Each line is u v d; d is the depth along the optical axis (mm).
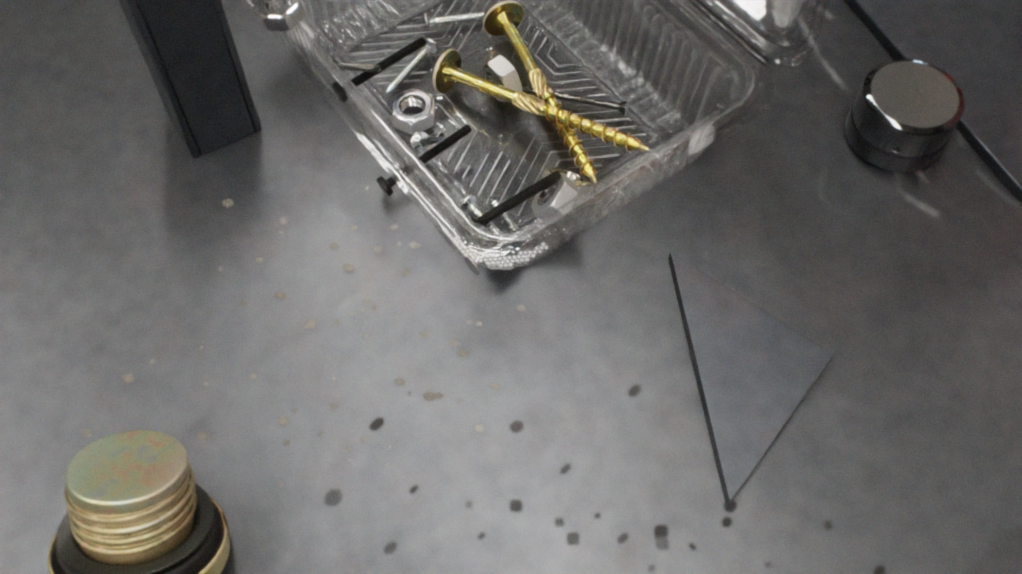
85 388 356
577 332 370
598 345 367
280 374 360
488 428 350
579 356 365
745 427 345
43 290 376
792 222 396
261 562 325
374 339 367
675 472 343
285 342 366
